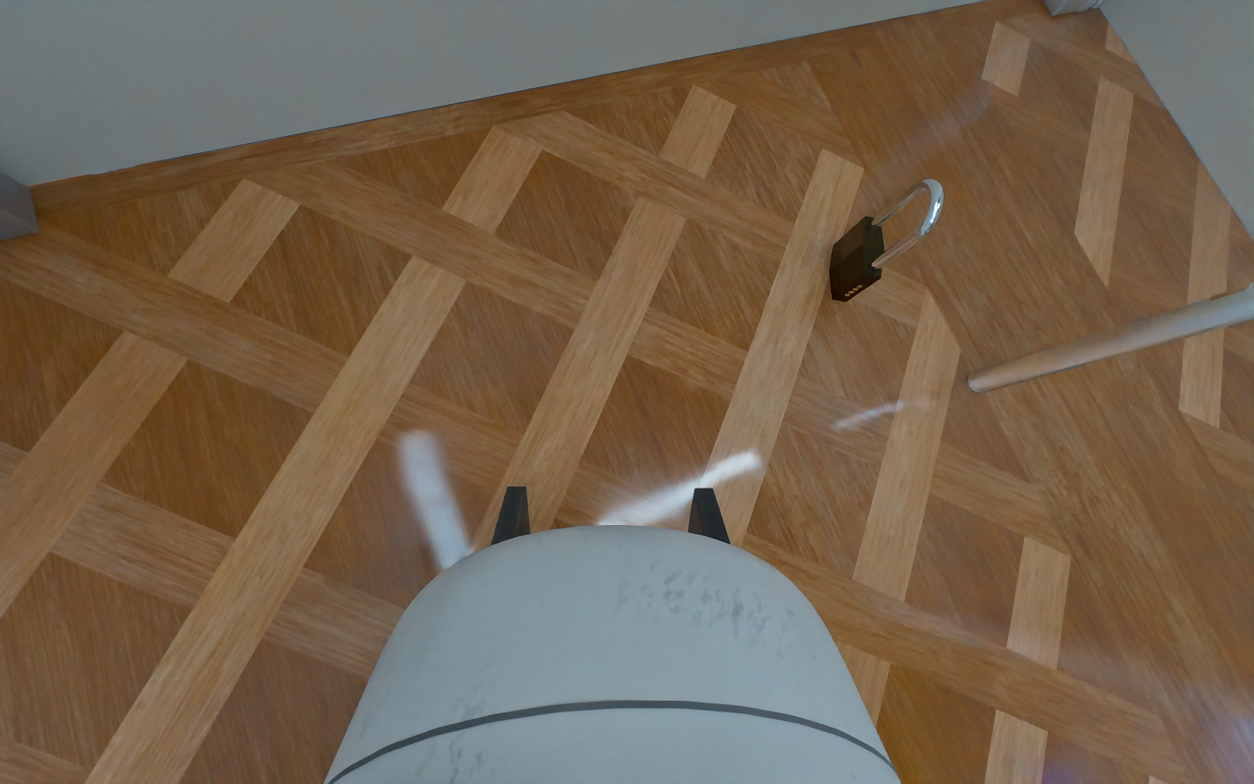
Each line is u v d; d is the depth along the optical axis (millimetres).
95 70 208
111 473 221
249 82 236
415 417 248
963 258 329
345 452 239
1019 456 301
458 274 269
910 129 348
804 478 274
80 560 212
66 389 226
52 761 195
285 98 250
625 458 261
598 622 57
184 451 228
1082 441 311
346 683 217
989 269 330
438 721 50
